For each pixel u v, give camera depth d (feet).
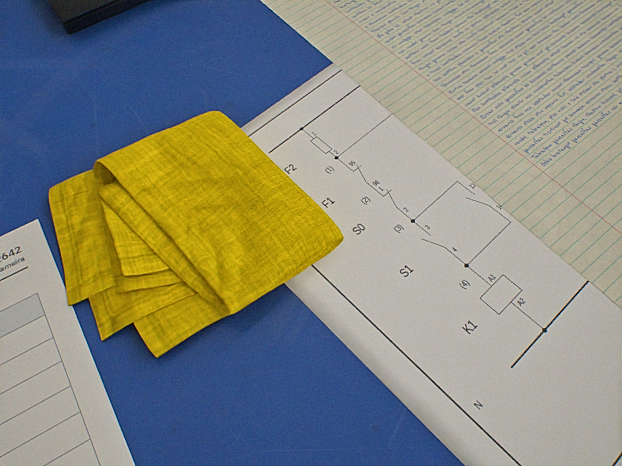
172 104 1.217
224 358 0.924
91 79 1.264
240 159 1.046
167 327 0.918
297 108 1.200
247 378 0.906
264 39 1.314
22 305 0.981
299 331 0.944
